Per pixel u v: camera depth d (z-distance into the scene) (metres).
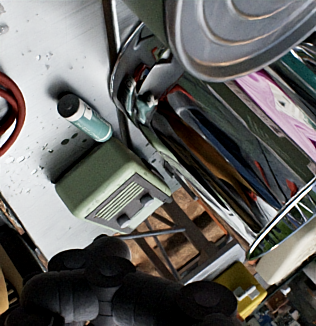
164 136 0.277
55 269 0.222
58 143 0.315
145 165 0.381
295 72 0.256
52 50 0.249
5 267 0.334
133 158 0.339
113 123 0.340
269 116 0.242
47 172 0.333
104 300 0.194
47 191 0.352
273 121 0.241
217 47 0.121
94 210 0.339
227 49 0.125
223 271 1.029
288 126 0.238
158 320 0.184
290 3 0.126
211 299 0.184
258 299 1.000
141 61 0.276
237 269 1.028
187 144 0.264
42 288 0.192
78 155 0.342
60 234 0.421
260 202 0.240
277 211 0.235
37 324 0.184
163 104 0.270
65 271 0.202
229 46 0.123
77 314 0.193
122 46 0.283
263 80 0.250
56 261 0.227
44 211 0.372
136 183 0.349
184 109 0.262
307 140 0.234
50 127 0.297
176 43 0.101
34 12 0.223
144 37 0.275
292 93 0.246
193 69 0.113
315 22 0.140
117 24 0.266
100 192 0.334
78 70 0.274
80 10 0.241
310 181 0.227
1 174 0.301
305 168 0.231
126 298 0.190
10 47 0.230
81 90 0.289
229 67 0.131
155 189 0.383
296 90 0.248
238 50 0.129
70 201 0.337
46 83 0.265
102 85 0.299
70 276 0.197
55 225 0.402
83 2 0.238
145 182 0.360
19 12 0.218
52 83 0.268
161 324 0.184
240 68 0.133
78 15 0.242
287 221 0.320
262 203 0.240
